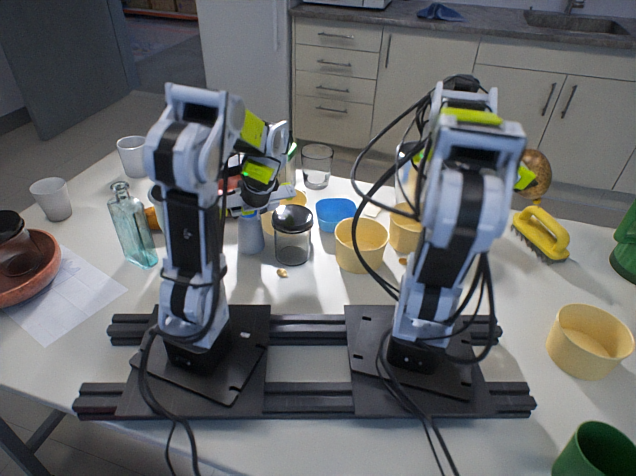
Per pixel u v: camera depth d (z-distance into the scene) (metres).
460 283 0.534
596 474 0.487
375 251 0.835
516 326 0.775
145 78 3.970
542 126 2.218
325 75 2.414
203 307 0.562
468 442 0.604
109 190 1.096
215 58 2.510
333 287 0.841
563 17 2.286
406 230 0.883
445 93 0.593
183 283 0.538
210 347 0.588
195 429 0.608
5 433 1.031
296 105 2.581
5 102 2.933
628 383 0.688
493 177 0.411
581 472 0.505
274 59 2.401
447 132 0.397
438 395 0.611
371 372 0.628
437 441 0.604
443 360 0.648
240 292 0.823
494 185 0.398
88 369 0.681
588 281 0.875
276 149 0.664
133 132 3.053
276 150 0.665
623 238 0.836
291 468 0.570
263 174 0.668
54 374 0.672
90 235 0.949
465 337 0.684
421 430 0.616
